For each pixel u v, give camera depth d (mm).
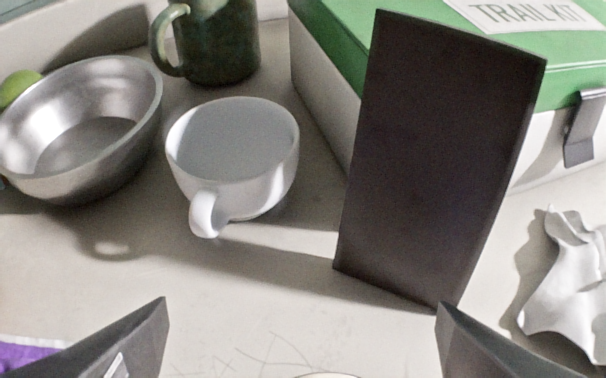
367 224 282
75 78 415
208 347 276
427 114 230
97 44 520
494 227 337
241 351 274
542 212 346
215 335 282
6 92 397
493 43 196
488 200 236
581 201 353
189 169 342
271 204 316
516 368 81
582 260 286
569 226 309
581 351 258
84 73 416
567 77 274
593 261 283
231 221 346
